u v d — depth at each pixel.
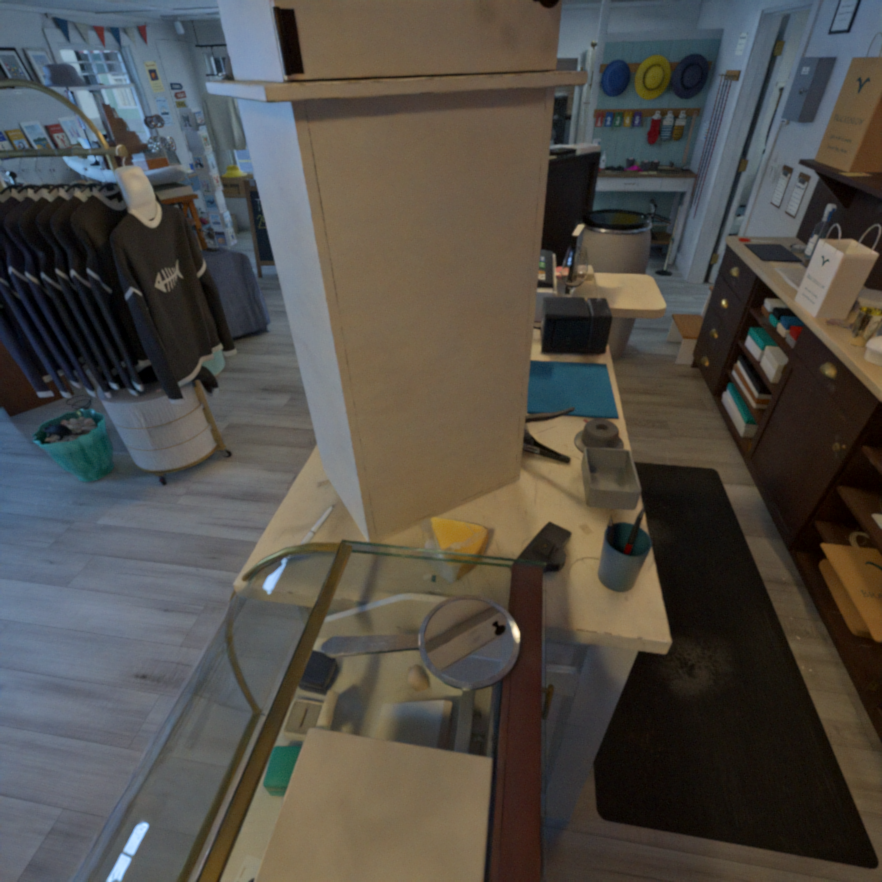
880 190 1.874
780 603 2.003
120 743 1.642
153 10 4.718
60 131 4.531
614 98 4.869
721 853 1.380
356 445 0.756
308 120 0.503
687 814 1.449
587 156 3.204
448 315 0.718
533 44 0.580
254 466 2.768
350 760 0.505
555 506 0.963
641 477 2.617
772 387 2.391
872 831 1.412
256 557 0.880
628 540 0.799
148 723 1.690
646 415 3.075
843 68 2.606
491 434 0.906
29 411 3.274
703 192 4.639
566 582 0.823
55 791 1.536
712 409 3.111
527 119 0.624
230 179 6.459
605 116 4.948
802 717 1.653
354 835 0.456
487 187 0.644
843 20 2.625
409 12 0.500
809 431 2.018
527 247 0.728
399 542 0.900
